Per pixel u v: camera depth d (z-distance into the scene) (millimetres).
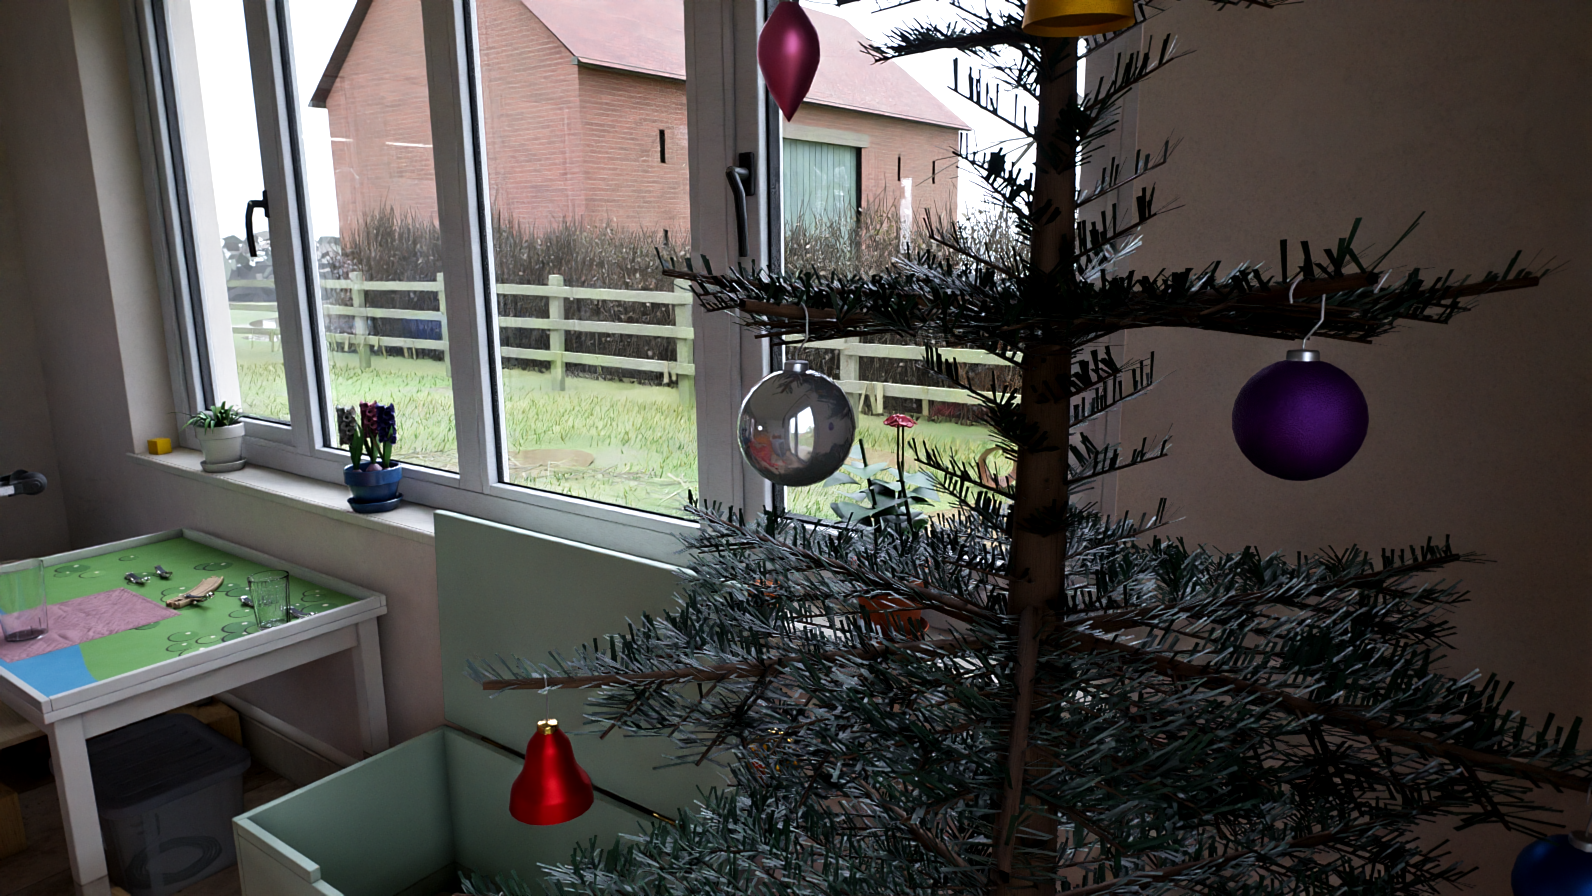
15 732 2469
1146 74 593
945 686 564
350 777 1775
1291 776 471
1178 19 1023
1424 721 532
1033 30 479
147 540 2512
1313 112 967
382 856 1846
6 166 2961
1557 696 931
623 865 778
